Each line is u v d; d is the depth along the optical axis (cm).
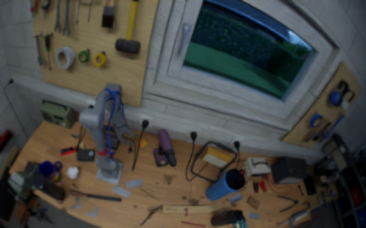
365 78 48.7
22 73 70.7
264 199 80.2
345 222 98.8
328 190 103.6
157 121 87.3
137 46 51.7
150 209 62.7
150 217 58.2
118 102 63.9
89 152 70.8
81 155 67.2
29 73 71.1
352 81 51.7
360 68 46.1
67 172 56.5
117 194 63.3
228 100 85.8
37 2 33.7
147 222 56.8
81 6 43.9
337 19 35.2
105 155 55.7
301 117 82.3
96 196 57.0
